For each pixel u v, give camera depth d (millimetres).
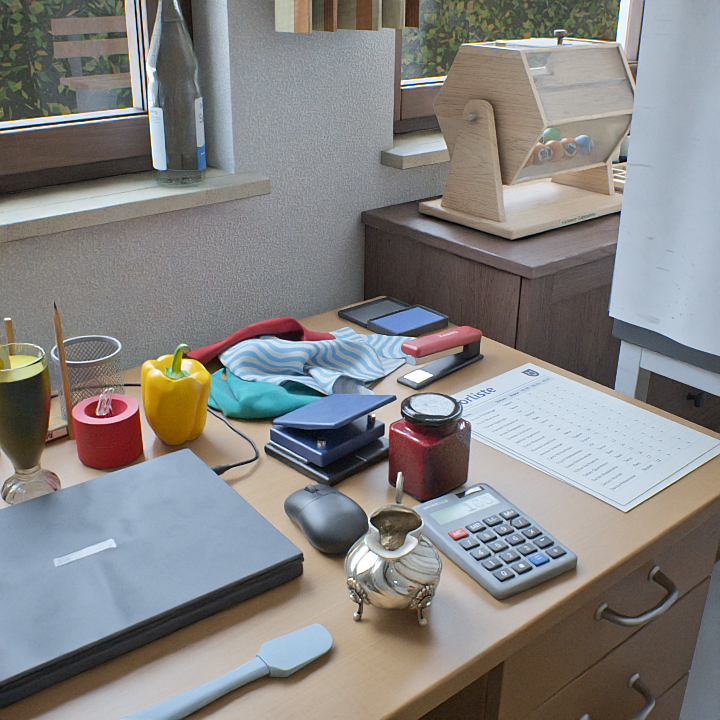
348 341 1248
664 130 1066
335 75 1483
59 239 1262
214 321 1484
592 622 946
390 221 1545
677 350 1154
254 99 1396
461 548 844
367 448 1022
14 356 923
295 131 1467
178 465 946
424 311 1414
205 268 1439
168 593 760
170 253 1388
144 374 1021
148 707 680
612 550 868
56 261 1270
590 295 1482
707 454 1036
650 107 1070
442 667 723
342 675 713
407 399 947
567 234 1479
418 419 912
